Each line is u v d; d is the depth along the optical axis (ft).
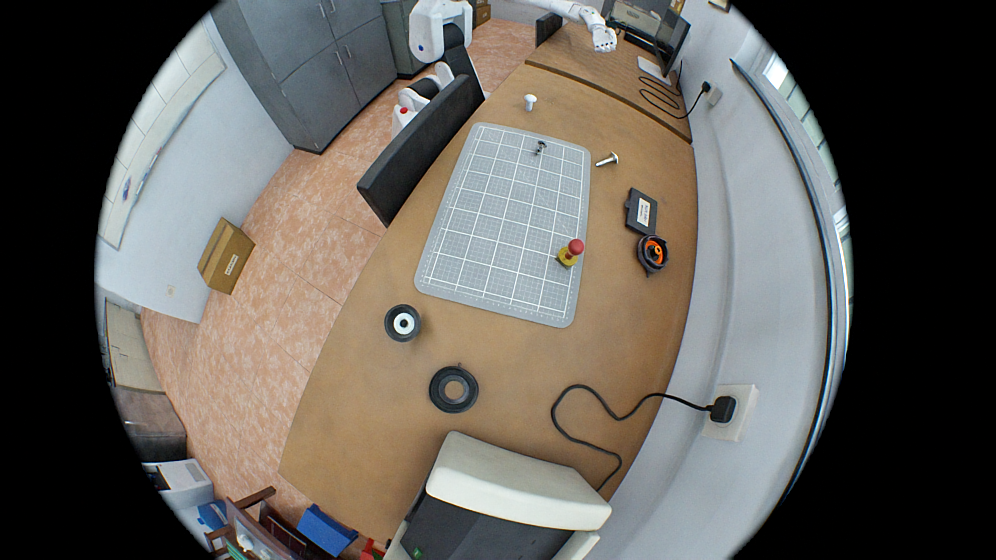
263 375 3.748
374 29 3.586
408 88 3.444
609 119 2.053
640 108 2.181
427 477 1.187
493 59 5.953
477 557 0.754
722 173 1.443
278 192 4.789
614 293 1.608
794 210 0.550
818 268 0.343
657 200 1.805
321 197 4.679
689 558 0.280
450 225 1.726
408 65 5.103
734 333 0.985
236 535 1.350
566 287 1.611
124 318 2.538
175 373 3.542
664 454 1.078
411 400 1.455
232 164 3.593
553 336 1.546
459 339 1.549
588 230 1.724
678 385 1.337
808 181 0.368
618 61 2.488
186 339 3.844
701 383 1.113
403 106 3.669
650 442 1.285
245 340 3.914
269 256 4.371
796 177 0.484
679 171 1.909
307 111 3.735
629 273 1.642
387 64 4.779
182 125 1.738
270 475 3.154
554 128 1.985
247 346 3.884
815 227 0.360
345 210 4.573
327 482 1.271
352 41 3.399
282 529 2.305
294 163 5.001
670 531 0.564
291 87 3.005
